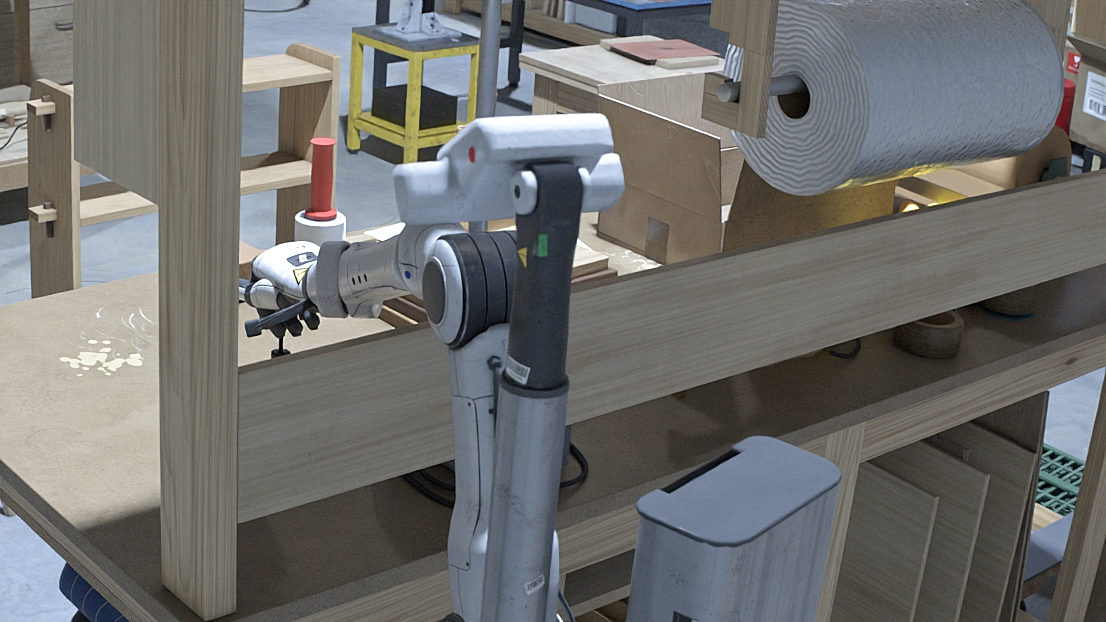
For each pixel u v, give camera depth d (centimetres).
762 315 210.2
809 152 226.0
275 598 179.8
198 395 164.6
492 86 169.9
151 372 228.9
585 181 122.4
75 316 245.3
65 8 668.1
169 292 164.6
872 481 279.3
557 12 809.7
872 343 250.4
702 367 206.9
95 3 166.3
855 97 217.0
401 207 126.6
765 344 212.8
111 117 168.8
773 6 209.1
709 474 140.2
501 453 131.1
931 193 292.2
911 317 231.0
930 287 231.2
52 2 663.5
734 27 214.4
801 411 227.3
